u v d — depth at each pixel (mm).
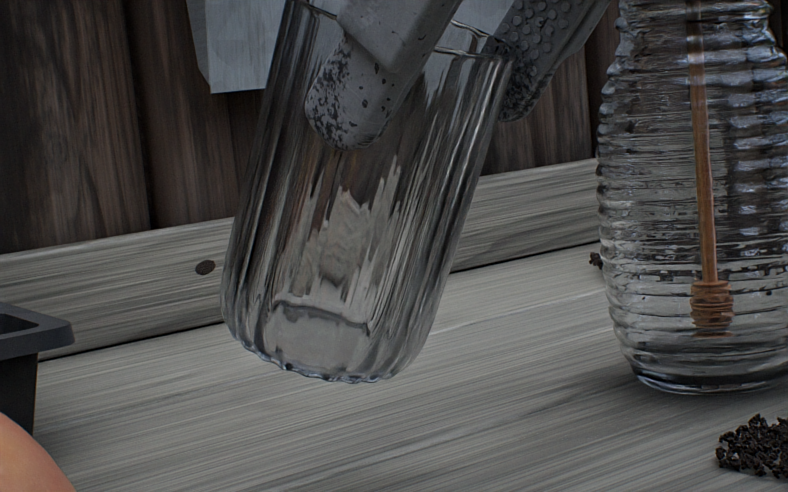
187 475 431
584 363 533
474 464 413
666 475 385
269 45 680
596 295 677
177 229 679
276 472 425
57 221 661
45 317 471
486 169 834
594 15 362
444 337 609
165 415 513
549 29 362
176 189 705
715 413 444
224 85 668
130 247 662
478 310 666
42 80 652
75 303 646
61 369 618
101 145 674
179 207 706
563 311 644
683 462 396
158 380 575
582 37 367
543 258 815
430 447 436
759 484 370
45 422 519
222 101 713
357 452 439
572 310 644
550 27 362
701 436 420
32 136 651
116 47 679
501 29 372
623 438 426
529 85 370
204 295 689
